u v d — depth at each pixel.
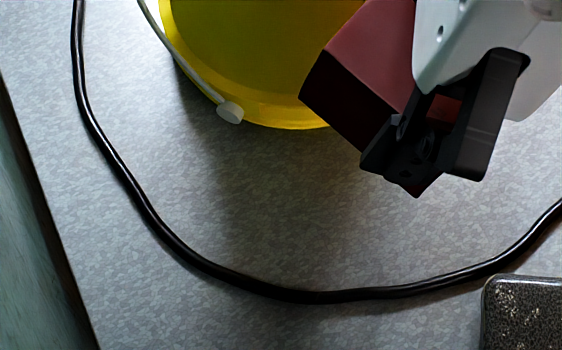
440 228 0.525
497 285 0.490
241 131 0.558
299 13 0.452
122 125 0.564
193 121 0.563
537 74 0.297
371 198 0.535
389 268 0.517
